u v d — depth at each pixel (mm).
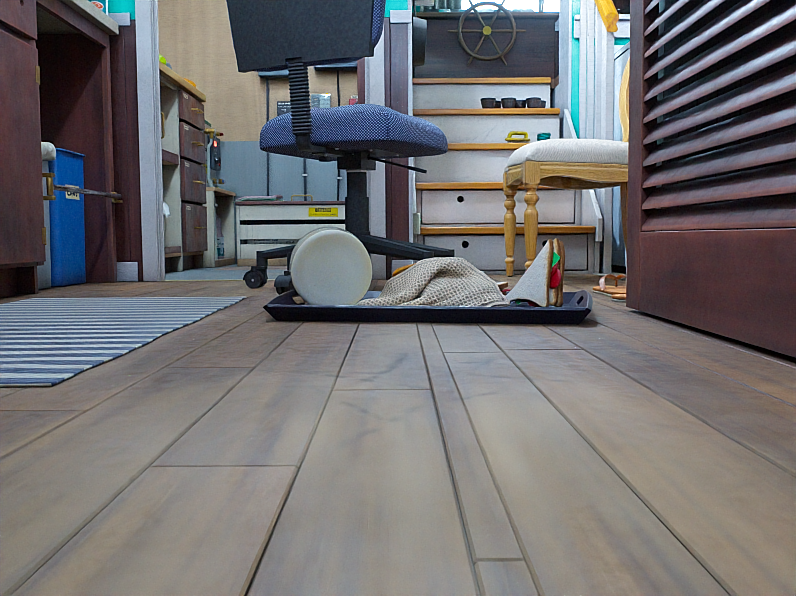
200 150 3939
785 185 942
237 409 699
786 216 945
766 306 986
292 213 4270
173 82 3505
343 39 1949
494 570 358
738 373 862
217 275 3255
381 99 2774
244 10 2067
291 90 2031
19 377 843
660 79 1442
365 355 1014
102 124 2739
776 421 638
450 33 5593
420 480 491
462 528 413
